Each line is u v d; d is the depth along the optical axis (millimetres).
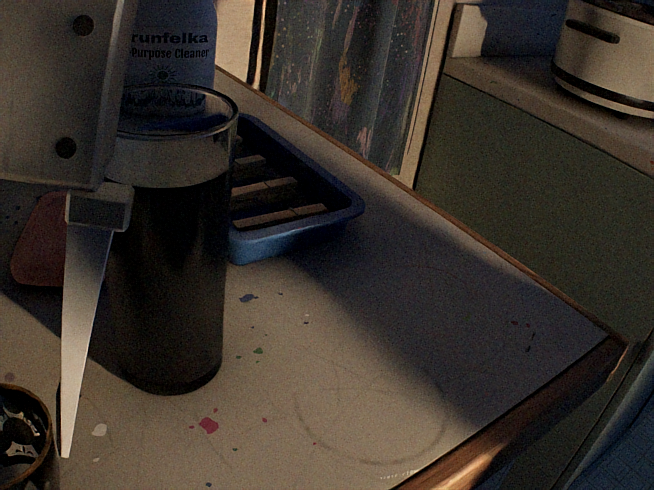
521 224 968
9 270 341
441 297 381
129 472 240
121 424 261
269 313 345
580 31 799
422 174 1133
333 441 272
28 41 140
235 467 252
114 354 298
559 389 320
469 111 997
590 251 869
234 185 462
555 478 1029
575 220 878
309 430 276
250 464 254
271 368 307
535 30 1101
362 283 382
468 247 439
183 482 241
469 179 1038
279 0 703
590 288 884
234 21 735
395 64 906
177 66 540
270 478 250
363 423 284
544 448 1038
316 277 381
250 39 765
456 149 1045
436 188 1112
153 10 505
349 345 331
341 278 384
